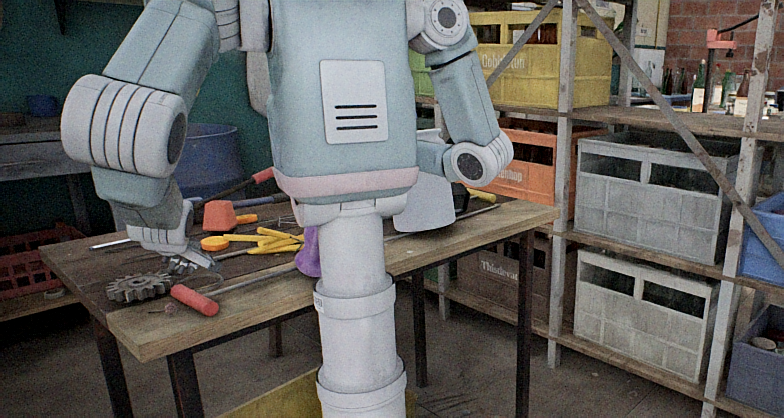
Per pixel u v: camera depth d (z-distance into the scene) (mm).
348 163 689
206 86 2882
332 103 660
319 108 655
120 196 521
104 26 2493
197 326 792
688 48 6775
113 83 475
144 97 477
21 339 2195
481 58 2063
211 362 2074
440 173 930
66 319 2366
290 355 2142
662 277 1785
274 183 3293
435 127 2227
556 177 1897
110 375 1169
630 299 1879
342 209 722
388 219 1335
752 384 1652
